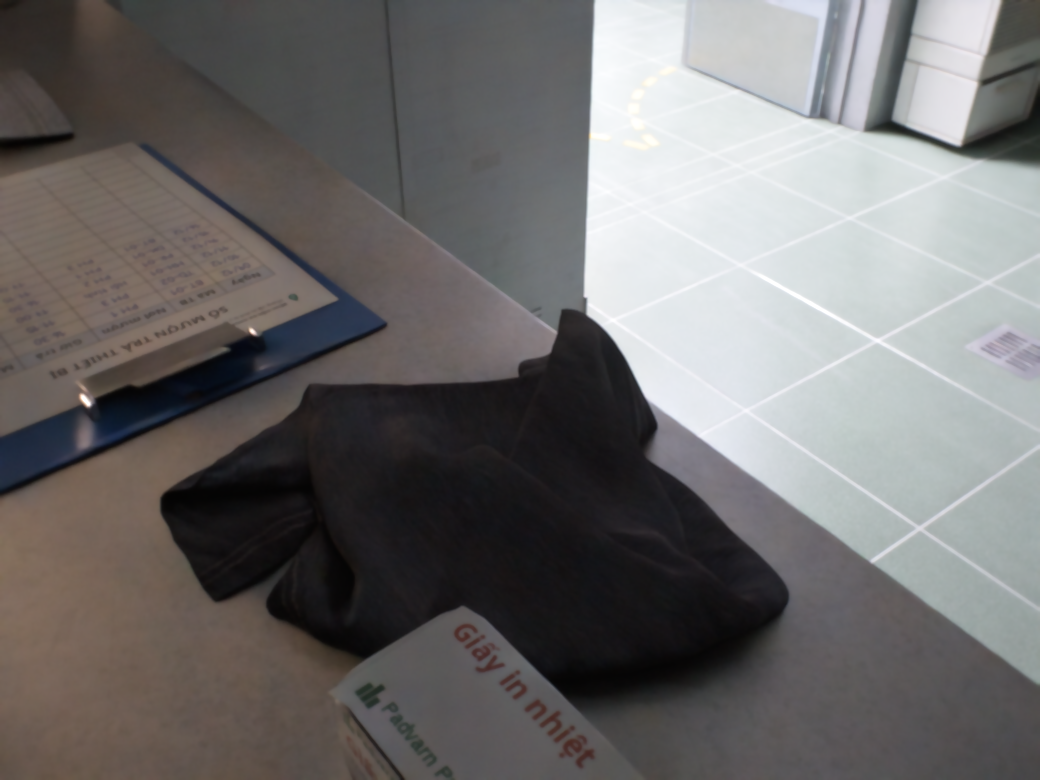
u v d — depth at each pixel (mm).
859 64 2931
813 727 358
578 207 1853
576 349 469
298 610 382
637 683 373
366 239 647
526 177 1740
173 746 354
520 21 1572
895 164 2829
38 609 404
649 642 364
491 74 1589
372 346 550
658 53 3583
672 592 366
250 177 722
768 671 377
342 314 571
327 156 1485
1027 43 2791
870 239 2484
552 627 367
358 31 1416
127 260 617
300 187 709
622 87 3320
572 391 451
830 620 396
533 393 498
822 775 343
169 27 1259
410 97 1521
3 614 402
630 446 443
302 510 431
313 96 1424
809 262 2396
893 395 1979
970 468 1806
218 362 534
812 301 2257
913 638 389
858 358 2080
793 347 2114
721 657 382
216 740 355
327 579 396
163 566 422
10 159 750
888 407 1949
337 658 383
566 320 496
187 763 348
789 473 1799
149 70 900
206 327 561
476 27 1529
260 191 704
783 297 2272
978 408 1944
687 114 3131
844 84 2985
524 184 1746
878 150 2906
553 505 395
